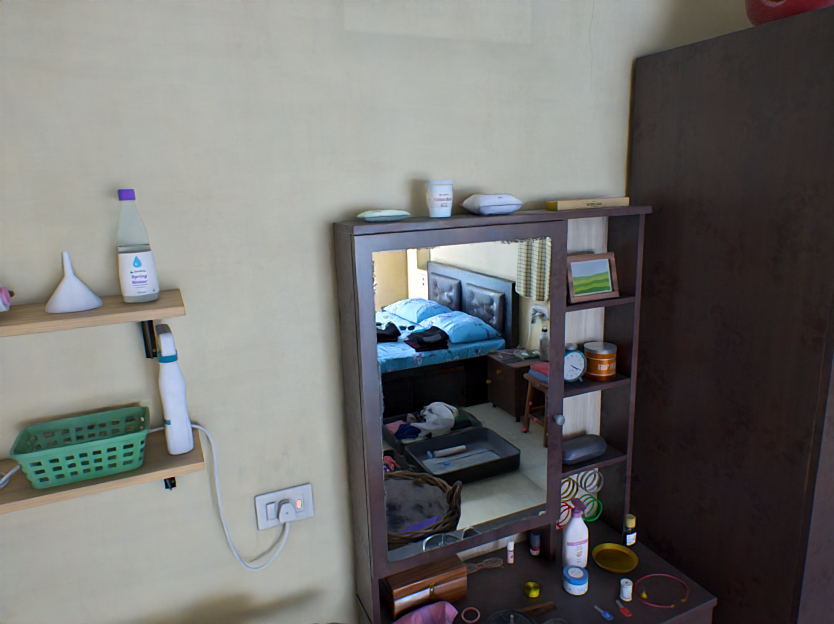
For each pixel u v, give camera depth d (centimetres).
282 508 135.0
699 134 138.7
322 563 145.5
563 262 138.3
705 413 147.1
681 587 147.3
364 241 116.5
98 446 101.6
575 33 146.4
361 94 126.9
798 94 116.7
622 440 164.3
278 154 122.1
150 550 126.9
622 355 160.1
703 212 140.3
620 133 158.4
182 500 127.7
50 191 106.6
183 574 131.1
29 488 100.4
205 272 120.6
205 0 111.0
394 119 131.1
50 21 101.8
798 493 127.1
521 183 148.3
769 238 126.0
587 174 156.4
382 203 133.8
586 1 146.0
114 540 123.3
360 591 145.8
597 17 148.2
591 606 141.9
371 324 120.7
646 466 168.3
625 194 163.2
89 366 114.9
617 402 164.2
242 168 119.6
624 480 165.6
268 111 119.6
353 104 126.6
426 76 132.3
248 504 134.3
